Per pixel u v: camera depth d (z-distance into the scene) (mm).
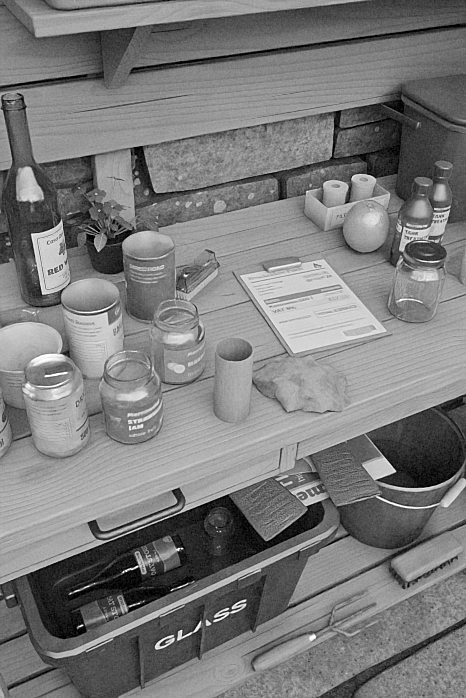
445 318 1029
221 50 1049
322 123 1285
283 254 1151
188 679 1329
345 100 1211
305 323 1003
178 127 1092
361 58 1175
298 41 1100
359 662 1505
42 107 975
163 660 1281
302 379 870
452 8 1201
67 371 750
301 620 1427
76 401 754
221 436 835
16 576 834
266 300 1044
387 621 1578
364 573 1515
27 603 1086
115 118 1035
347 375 926
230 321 1008
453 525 1623
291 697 1443
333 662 1502
